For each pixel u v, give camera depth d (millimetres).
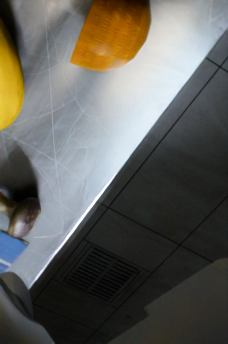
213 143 1306
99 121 295
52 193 330
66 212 339
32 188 329
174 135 1299
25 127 301
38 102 290
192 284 93
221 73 1188
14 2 256
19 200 336
